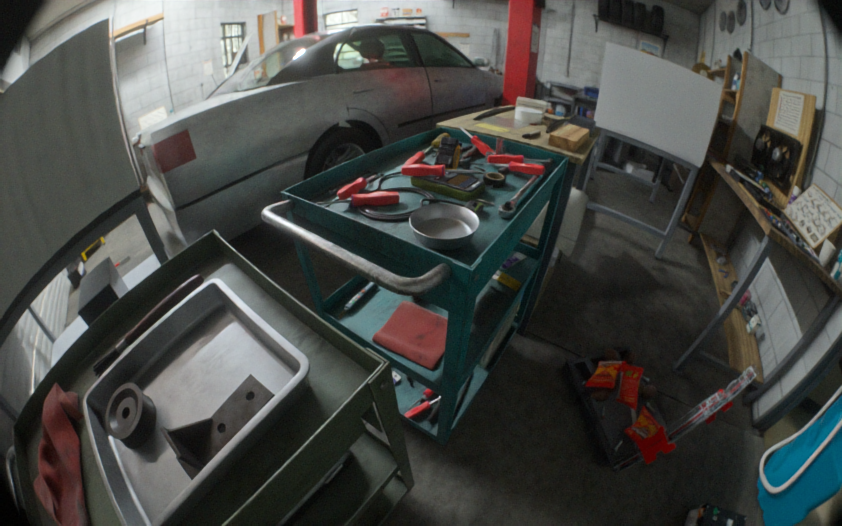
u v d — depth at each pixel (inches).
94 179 18.32
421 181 24.83
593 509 28.75
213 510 6.57
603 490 30.68
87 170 16.96
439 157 26.10
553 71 198.28
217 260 17.60
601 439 34.59
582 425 39.27
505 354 50.22
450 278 16.04
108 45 11.03
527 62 77.51
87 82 11.25
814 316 20.67
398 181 26.42
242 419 9.47
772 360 32.06
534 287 45.57
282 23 163.54
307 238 16.38
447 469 35.39
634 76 49.84
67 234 16.51
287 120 55.07
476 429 40.00
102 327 10.99
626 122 58.13
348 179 26.96
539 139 34.80
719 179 62.65
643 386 37.57
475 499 31.96
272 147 54.68
